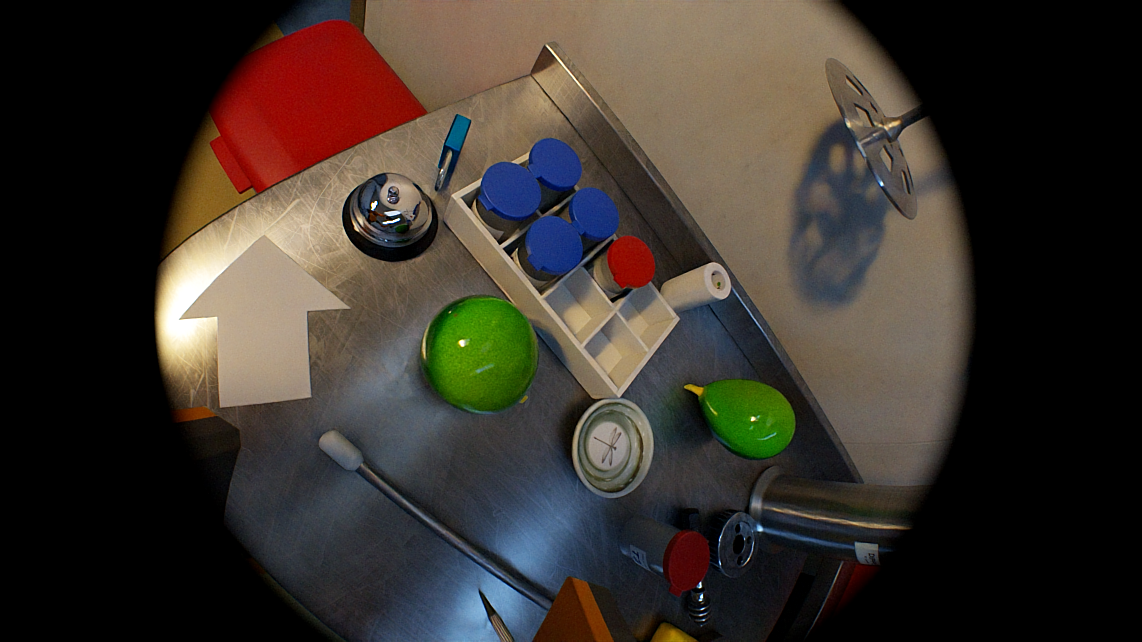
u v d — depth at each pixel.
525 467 0.327
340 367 0.277
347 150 0.318
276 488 0.235
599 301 0.362
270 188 0.280
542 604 0.286
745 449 0.372
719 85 0.378
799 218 0.410
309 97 0.534
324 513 0.247
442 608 0.265
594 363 0.329
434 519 0.268
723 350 0.486
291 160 0.503
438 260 0.335
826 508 0.368
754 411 0.369
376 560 0.254
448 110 0.378
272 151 0.493
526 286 0.317
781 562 0.451
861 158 0.327
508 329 0.249
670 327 0.383
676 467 0.405
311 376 0.266
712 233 0.505
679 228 0.446
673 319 0.389
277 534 0.227
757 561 0.430
